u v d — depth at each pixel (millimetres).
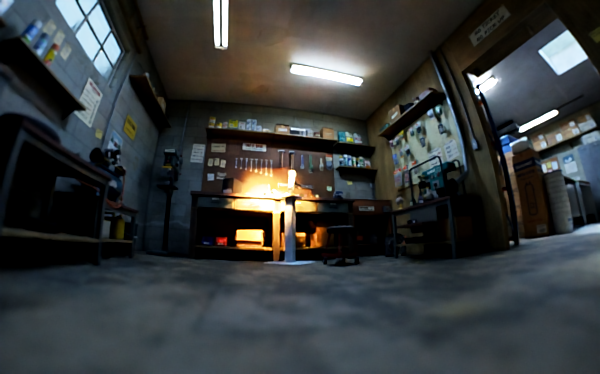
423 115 2931
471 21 1863
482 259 1382
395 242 2643
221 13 1948
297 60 3071
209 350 384
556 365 147
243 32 2536
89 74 1482
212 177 3640
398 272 1450
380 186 4066
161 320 509
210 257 3132
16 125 511
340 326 549
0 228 435
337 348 412
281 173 3928
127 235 2084
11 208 792
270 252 3444
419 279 1093
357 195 4165
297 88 3724
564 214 1685
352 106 4204
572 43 1803
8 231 472
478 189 2023
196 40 2583
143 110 2853
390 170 3781
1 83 415
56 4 840
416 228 2278
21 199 879
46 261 833
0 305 255
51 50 872
